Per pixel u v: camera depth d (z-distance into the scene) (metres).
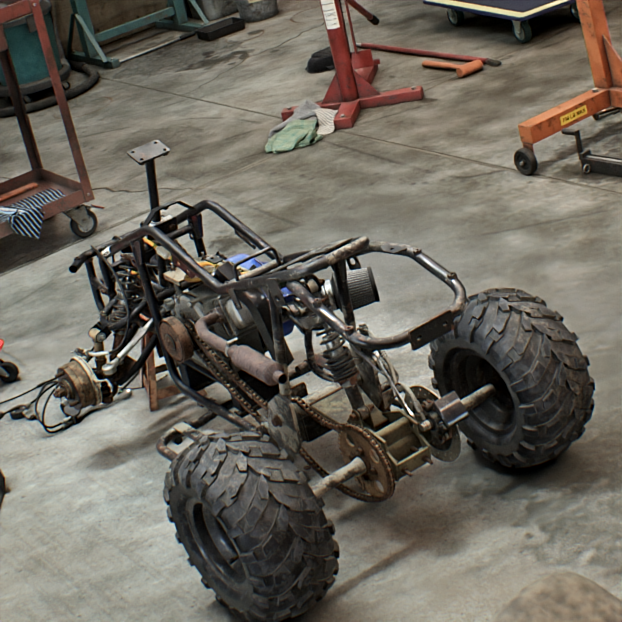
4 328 4.404
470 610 2.610
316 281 2.889
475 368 3.067
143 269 3.340
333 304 3.203
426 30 6.685
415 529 2.917
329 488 2.784
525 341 2.878
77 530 3.179
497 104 5.440
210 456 2.629
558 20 6.363
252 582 2.537
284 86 6.311
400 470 2.814
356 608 2.695
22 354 4.188
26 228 4.841
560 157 4.771
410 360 3.648
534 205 4.433
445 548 2.827
